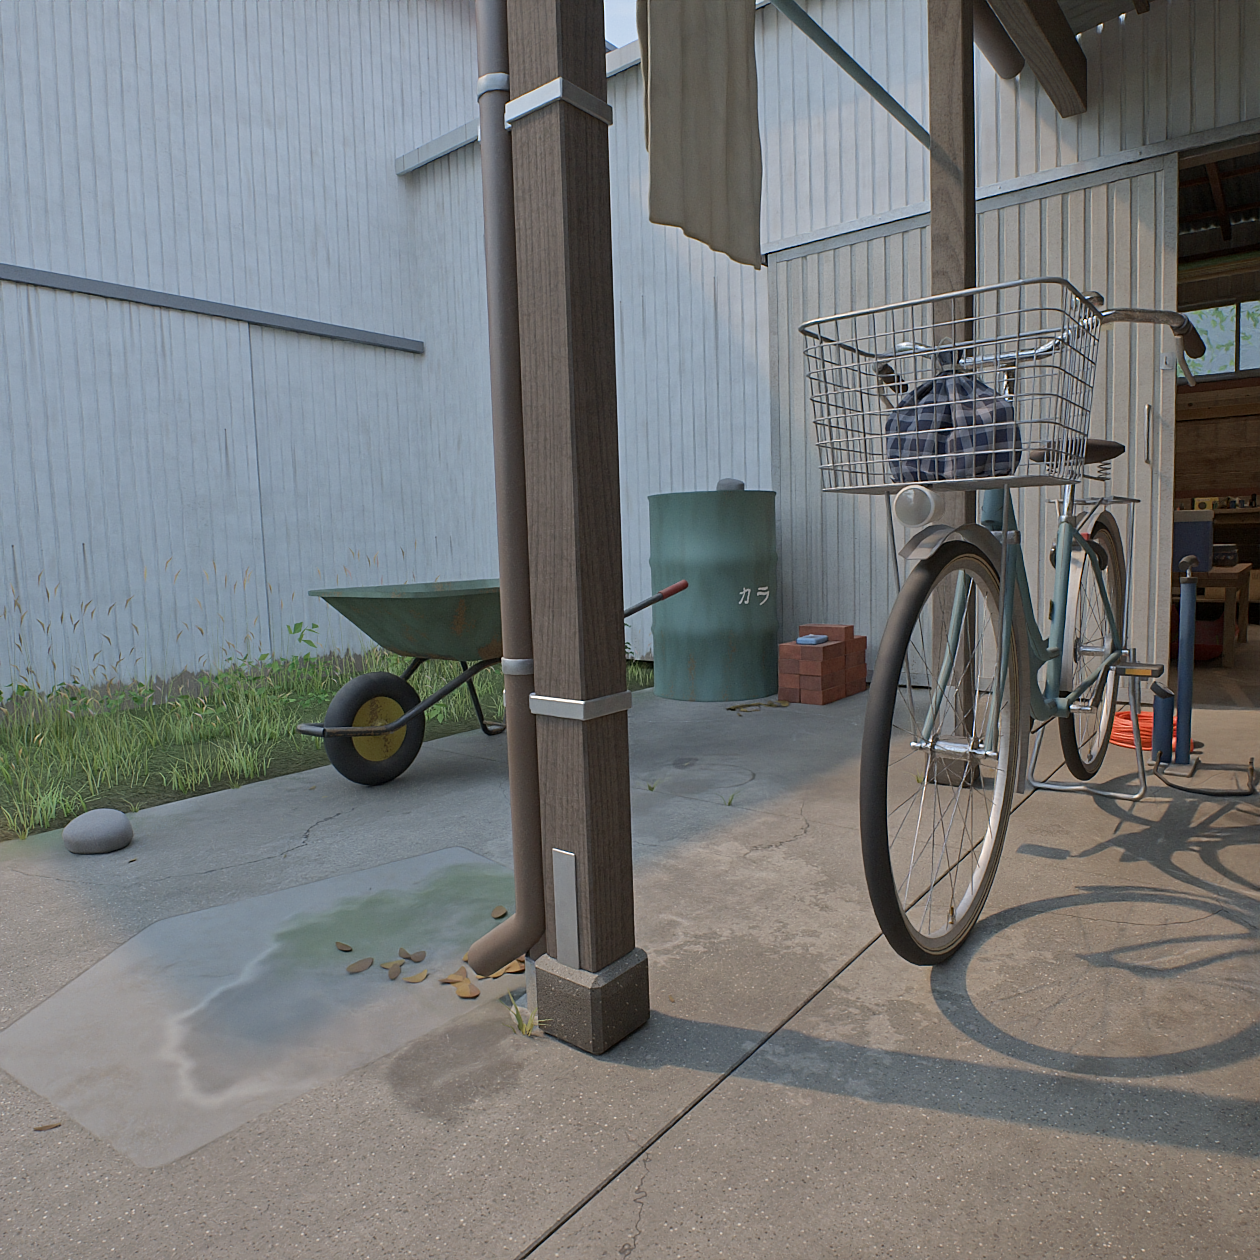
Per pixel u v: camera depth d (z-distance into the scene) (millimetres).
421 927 1535
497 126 1082
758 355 4185
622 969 1152
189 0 4446
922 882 1666
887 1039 1143
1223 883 1597
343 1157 944
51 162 3988
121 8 4180
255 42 4730
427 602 2313
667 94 1374
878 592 3862
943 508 1215
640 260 4545
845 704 3493
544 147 1034
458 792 2395
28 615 3996
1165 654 3178
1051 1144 927
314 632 5063
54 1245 818
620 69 4361
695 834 1990
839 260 3814
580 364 1057
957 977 1299
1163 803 2085
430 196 5517
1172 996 1214
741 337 4219
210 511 4655
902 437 1294
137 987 1335
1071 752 2009
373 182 5376
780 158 3998
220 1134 984
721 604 3601
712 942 1446
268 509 4939
